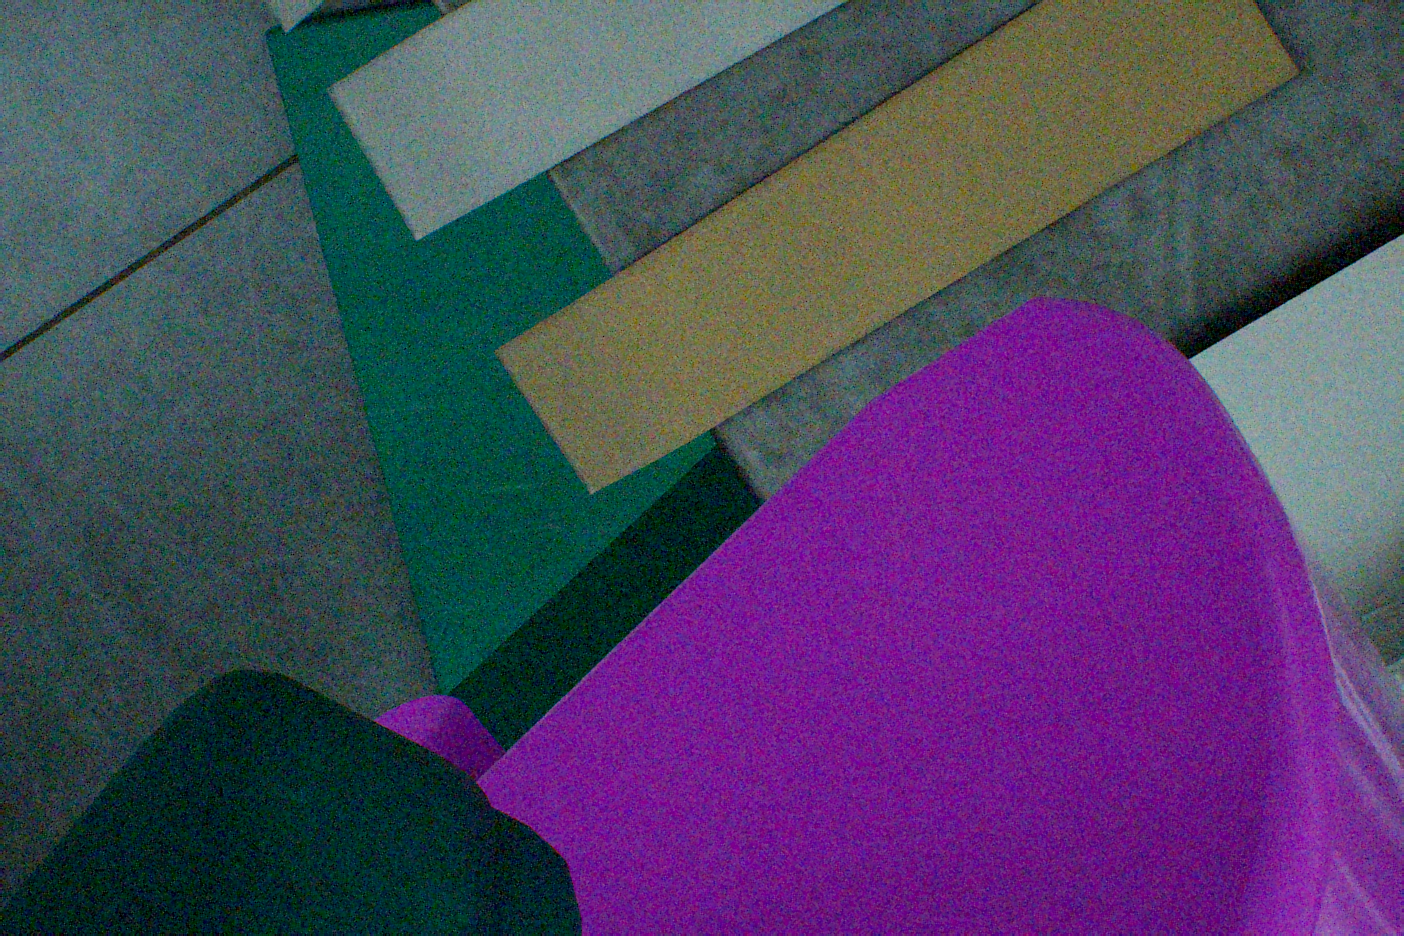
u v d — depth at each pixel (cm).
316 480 159.1
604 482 50.1
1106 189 45.1
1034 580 11.0
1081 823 10.1
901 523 11.6
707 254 47.5
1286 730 10.0
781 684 11.3
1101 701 10.5
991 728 10.6
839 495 11.9
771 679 11.4
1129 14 44.2
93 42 155.3
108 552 164.7
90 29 155.1
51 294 160.8
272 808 8.9
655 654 11.8
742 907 10.7
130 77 155.3
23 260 160.7
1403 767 10.6
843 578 11.6
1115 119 44.8
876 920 10.3
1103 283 45.7
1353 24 43.3
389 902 8.8
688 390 48.3
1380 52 43.3
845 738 11.0
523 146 47.9
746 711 11.3
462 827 9.2
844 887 10.5
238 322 157.7
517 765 11.8
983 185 45.7
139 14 154.0
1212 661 10.3
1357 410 44.9
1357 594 45.8
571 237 148.6
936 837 10.4
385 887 8.8
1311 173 44.2
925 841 10.4
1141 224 45.2
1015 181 45.5
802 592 11.6
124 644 166.2
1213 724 10.1
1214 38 43.9
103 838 9.6
